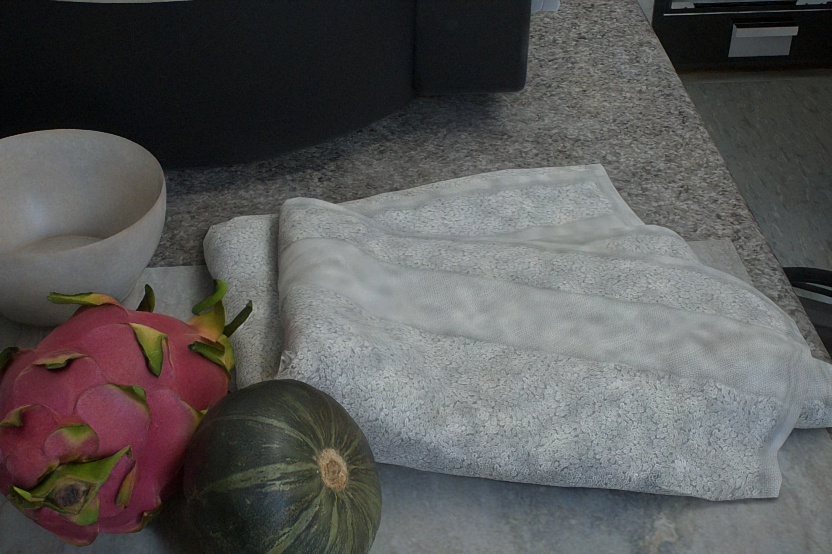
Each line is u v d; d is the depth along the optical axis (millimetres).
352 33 653
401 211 617
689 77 2630
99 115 639
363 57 666
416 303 545
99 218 626
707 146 714
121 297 589
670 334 529
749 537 490
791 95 2583
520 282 558
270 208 660
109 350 452
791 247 2177
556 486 509
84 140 618
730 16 2584
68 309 567
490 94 756
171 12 607
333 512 436
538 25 826
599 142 715
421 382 496
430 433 487
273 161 695
